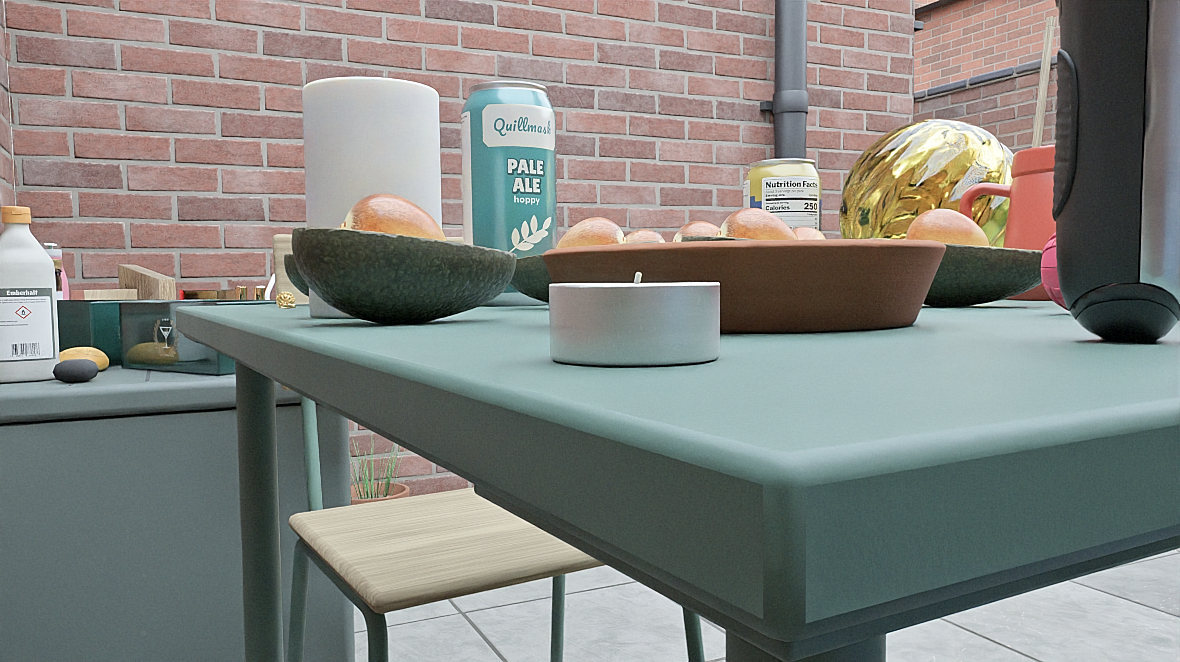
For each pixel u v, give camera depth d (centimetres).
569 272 30.6
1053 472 10.9
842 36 323.4
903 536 9.6
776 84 303.5
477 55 263.8
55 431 114.5
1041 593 204.0
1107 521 11.5
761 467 9.1
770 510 8.9
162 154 228.9
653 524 10.8
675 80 293.9
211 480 122.8
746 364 18.2
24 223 121.2
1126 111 21.4
